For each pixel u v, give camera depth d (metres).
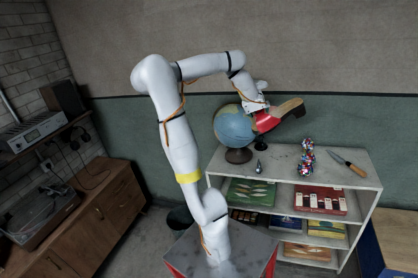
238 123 1.012
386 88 0.901
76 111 1.438
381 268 0.970
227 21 1.019
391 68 0.849
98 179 1.557
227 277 0.668
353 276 1.244
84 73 1.567
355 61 0.898
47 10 1.354
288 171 1.052
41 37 1.341
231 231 0.835
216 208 0.587
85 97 1.714
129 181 1.741
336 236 1.175
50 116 1.244
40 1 1.299
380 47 0.825
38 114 1.376
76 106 1.435
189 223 1.853
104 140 1.938
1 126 1.152
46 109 1.432
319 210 1.072
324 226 1.239
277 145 1.269
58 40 1.467
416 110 0.892
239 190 1.292
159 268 1.551
